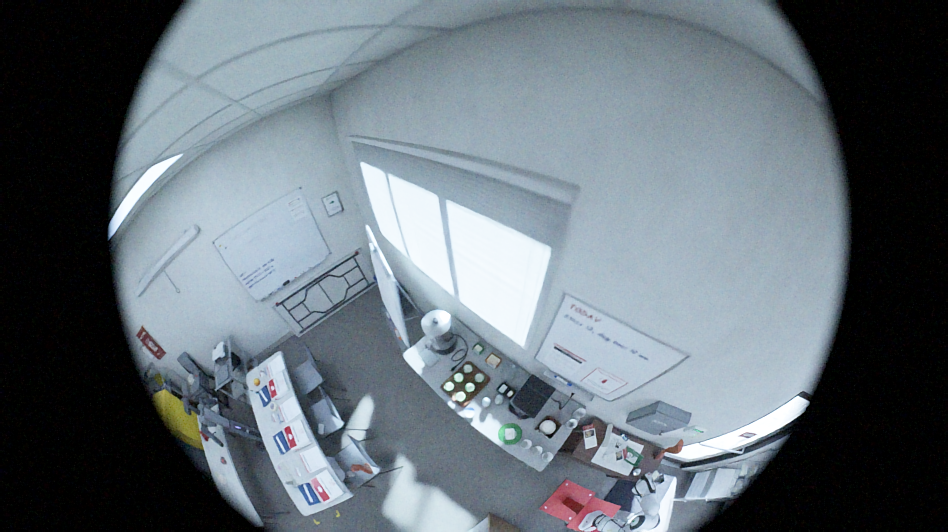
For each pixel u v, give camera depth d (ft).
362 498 2.382
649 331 1.973
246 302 5.402
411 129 3.446
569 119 1.716
